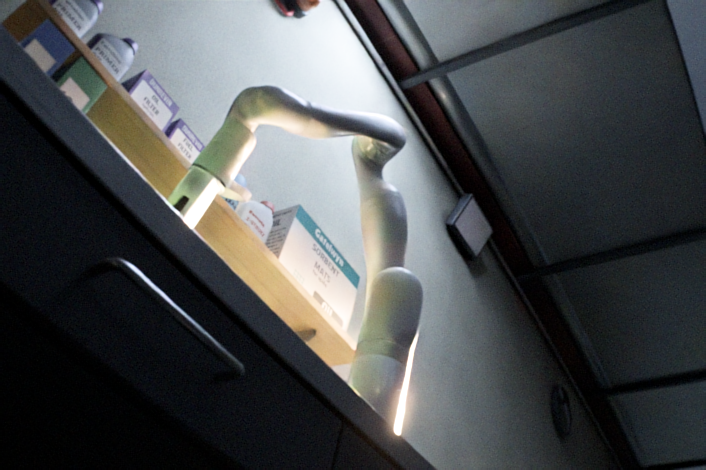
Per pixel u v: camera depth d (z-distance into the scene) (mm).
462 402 2588
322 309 1489
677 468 4727
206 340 539
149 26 1548
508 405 3024
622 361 3877
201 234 1351
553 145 2806
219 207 1276
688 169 2728
